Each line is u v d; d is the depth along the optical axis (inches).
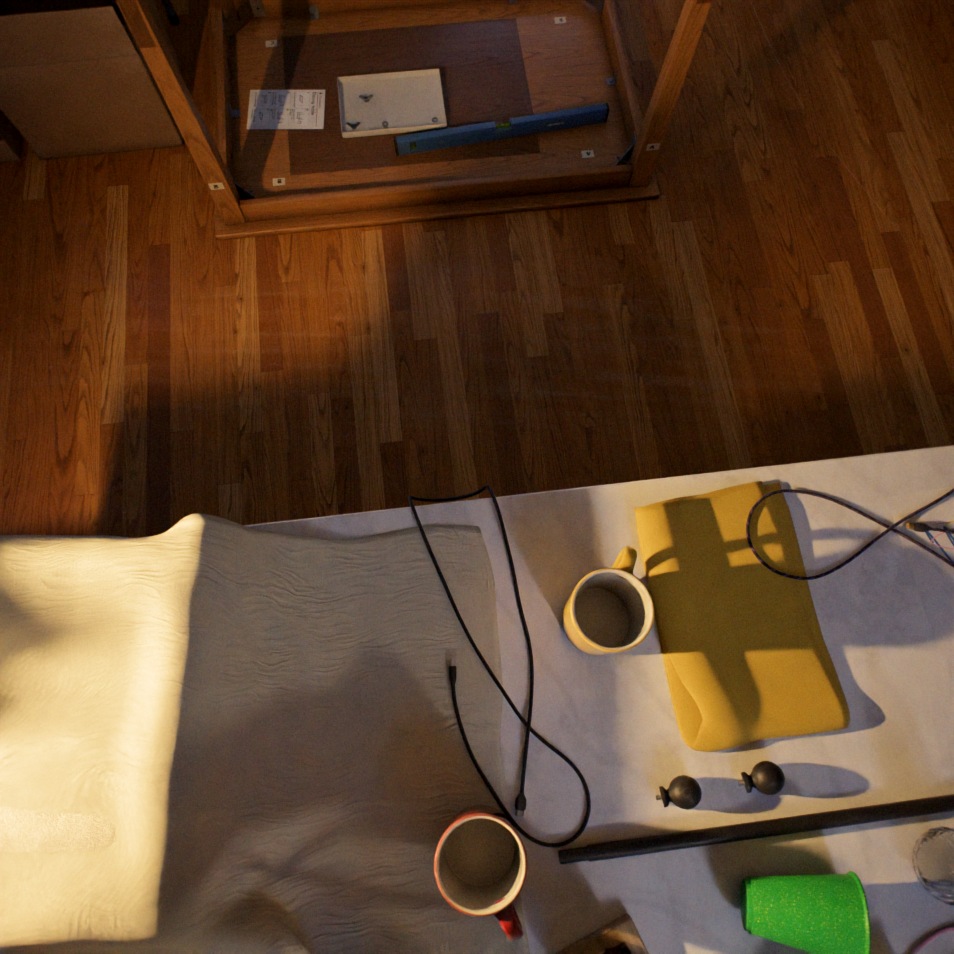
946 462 36.84
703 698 32.51
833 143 86.66
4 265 80.35
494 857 30.93
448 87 87.31
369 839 31.37
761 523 35.36
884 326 79.48
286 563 33.03
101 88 76.60
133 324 78.41
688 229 82.84
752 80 89.32
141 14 56.84
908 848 31.56
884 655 33.97
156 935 25.05
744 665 33.48
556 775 32.26
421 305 79.53
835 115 87.89
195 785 26.68
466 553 35.09
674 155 85.85
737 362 77.97
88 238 81.50
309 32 89.55
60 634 27.97
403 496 73.11
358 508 72.69
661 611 33.71
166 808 25.97
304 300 79.53
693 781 31.31
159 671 27.37
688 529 35.10
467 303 79.67
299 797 30.76
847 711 32.73
